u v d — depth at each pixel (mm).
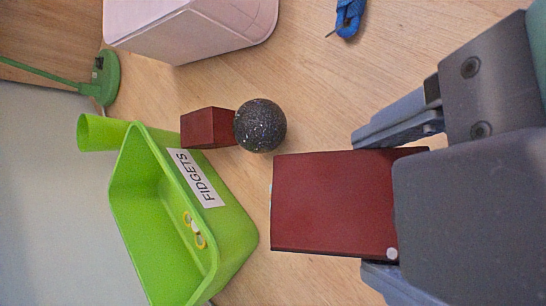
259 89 335
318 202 115
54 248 380
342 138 265
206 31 292
